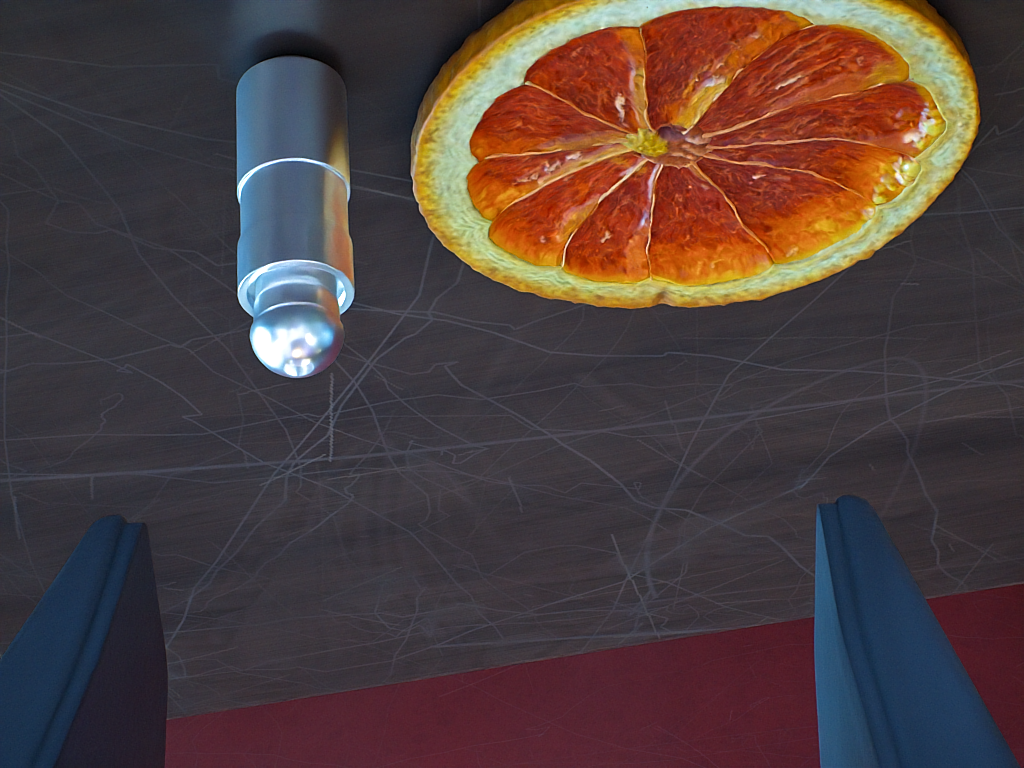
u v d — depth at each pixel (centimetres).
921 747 11.0
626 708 72.2
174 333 28.3
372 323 28.4
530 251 26.7
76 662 12.0
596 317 28.7
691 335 29.2
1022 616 71.5
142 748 13.1
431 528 32.8
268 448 30.7
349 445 30.8
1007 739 69.1
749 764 70.3
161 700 13.7
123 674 12.6
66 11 23.4
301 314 22.3
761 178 26.0
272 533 32.6
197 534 32.5
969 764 10.9
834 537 12.8
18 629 34.5
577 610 35.3
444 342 28.9
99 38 23.8
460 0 23.7
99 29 23.7
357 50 24.2
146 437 30.3
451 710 73.5
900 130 25.4
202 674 36.2
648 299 27.7
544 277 27.1
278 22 23.8
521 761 71.9
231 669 36.1
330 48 24.2
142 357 28.7
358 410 30.1
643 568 34.3
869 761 11.3
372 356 29.0
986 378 30.5
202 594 34.0
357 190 26.2
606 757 71.4
